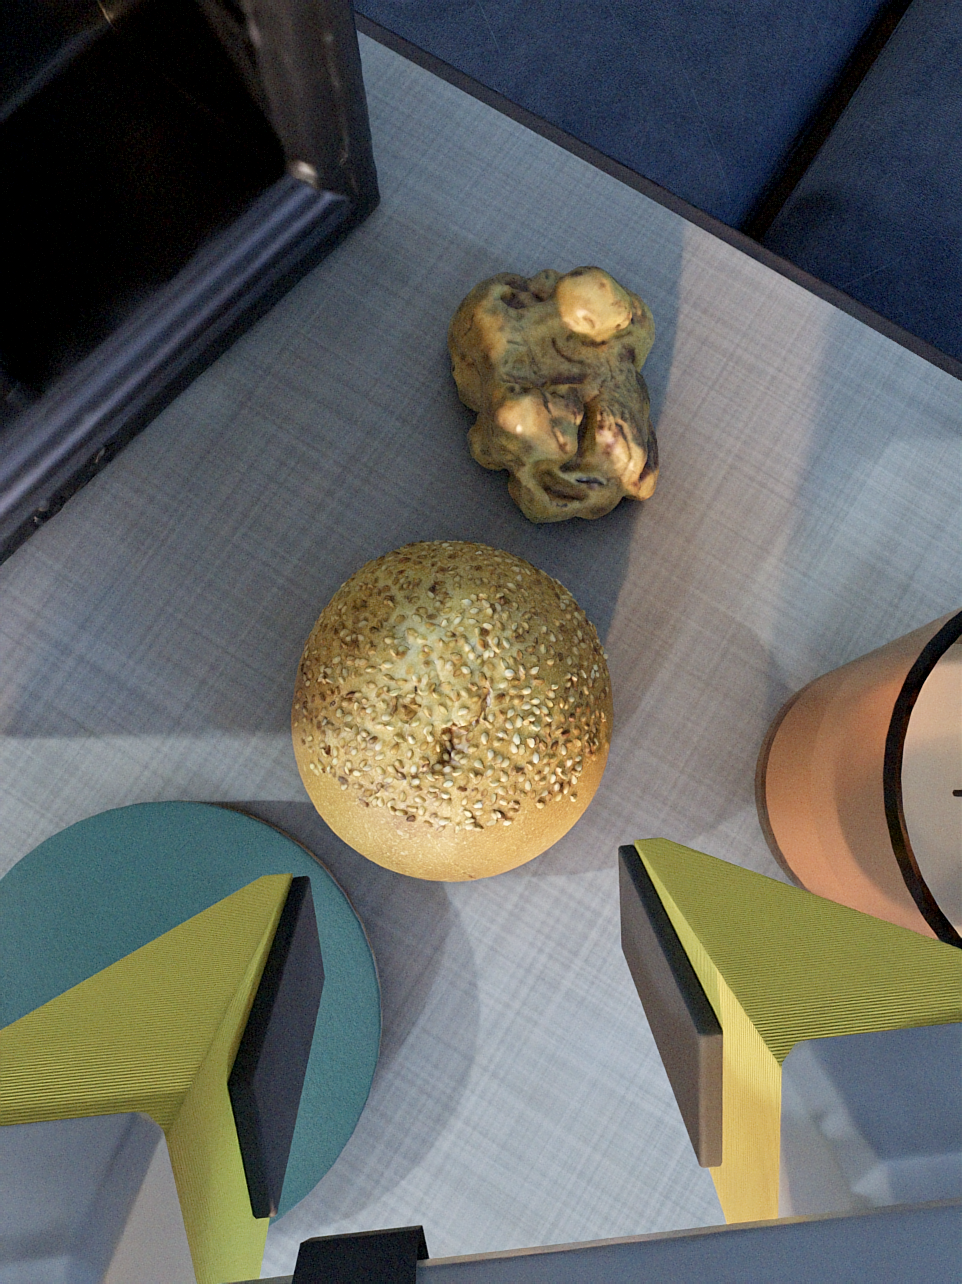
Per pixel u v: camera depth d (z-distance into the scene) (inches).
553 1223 7.26
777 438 8.54
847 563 8.35
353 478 8.28
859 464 8.53
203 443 8.27
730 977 2.57
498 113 9.02
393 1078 7.40
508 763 6.53
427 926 7.62
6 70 7.70
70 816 7.65
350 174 7.97
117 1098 2.22
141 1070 2.34
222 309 7.98
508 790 6.58
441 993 7.53
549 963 7.61
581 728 6.84
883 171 22.92
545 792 6.70
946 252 22.62
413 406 8.43
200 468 8.23
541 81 23.01
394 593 6.84
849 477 8.50
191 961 2.98
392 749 6.50
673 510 8.36
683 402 8.56
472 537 8.23
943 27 24.01
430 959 7.58
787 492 8.44
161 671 7.90
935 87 23.57
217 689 7.89
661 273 8.78
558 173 8.93
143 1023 2.58
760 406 8.58
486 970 7.58
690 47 23.34
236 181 7.89
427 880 7.69
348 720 6.61
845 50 24.40
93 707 7.81
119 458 8.22
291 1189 6.78
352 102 7.22
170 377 7.95
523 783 6.61
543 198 8.87
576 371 7.61
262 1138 2.62
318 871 7.20
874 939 2.73
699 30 23.44
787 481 8.46
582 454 7.61
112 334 7.58
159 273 7.70
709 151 22.90
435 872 6.97
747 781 7.96
